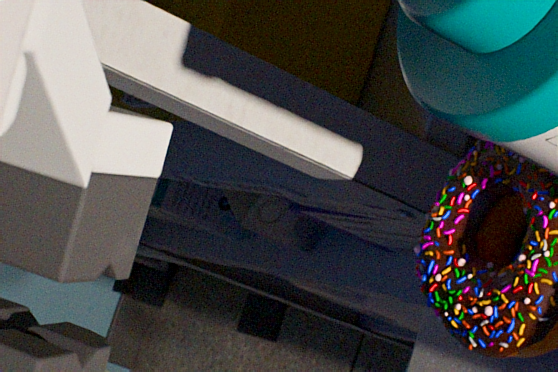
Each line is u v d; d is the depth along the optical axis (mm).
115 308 2630
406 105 733
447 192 610
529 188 567
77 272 112
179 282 2622
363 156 685
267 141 653
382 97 753
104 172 112
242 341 2388
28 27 90
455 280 588
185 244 1619
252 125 648
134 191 119
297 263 1428
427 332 658
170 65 621
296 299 1890
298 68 734
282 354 2283
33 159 108
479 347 577
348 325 1910
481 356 623
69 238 110
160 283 2392
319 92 668
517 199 598
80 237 111
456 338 595
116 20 604
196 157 890
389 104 745
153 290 2403
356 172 684
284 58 728
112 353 2619
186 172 901
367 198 723
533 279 550
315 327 2238
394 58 756
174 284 2634
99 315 2612
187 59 626
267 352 2319
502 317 561
